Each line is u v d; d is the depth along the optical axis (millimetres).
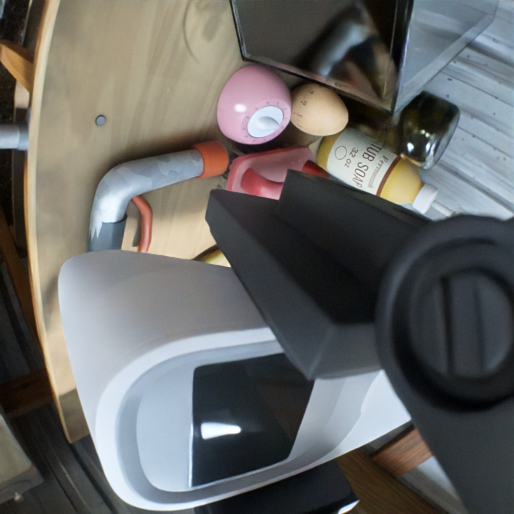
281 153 340
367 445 710
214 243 417
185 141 275
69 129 186
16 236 690
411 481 638
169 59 208
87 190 228
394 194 413
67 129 185
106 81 184
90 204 238
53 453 545
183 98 242
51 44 141
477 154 439
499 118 399
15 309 823
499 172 421
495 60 376
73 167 206
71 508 462
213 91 260
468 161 458
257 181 299
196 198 336
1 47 431
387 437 655
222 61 244
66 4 130
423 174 508
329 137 448
